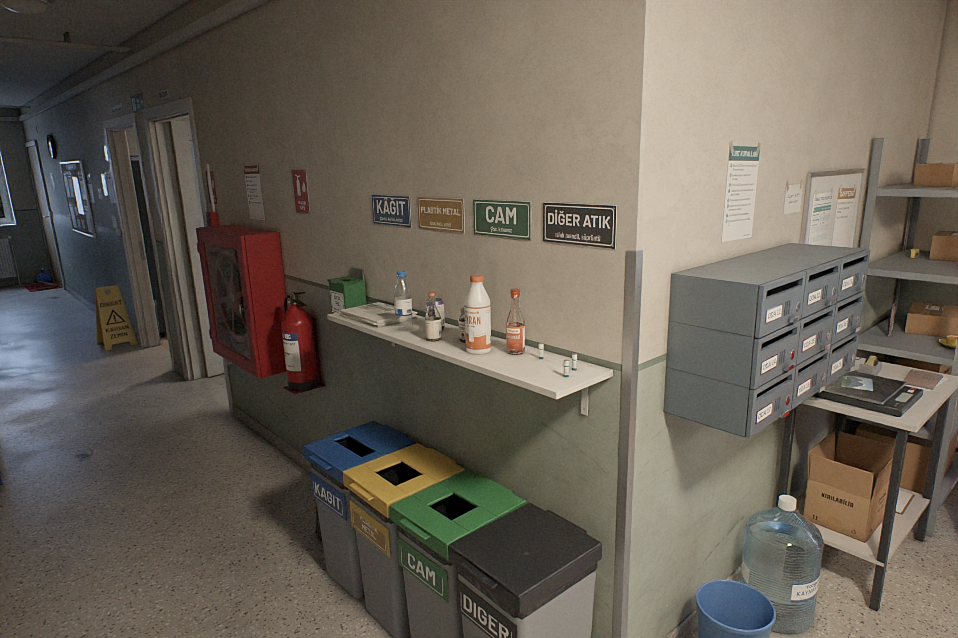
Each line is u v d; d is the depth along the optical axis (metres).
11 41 4.212
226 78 3.422
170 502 3.301
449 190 2.171
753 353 1.642
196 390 4.949
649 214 1.654
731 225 1.977
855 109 2.534
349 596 2.550
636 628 2.018
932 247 2.988
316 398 3.334
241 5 3.024
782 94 2.063
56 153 7.778
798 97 2.150
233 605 2.515
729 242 1.991
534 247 1.917
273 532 3.008
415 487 2.197
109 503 3.306
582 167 1.721
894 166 3.013
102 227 6.571
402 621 2.278
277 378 3.696
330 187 2.791
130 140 9.410
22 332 6.871
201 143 3.902
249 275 3.213
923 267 2.814
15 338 6.630
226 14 3.172
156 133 4.685
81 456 3.856
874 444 2.648
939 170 2.755
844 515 2.500
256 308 3.268
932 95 3.239
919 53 2.971
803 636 2.279
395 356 2.648
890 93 2.789
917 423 2.182
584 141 1.700
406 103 2.260
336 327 3.004
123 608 2.513
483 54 1.923
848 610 2.403
